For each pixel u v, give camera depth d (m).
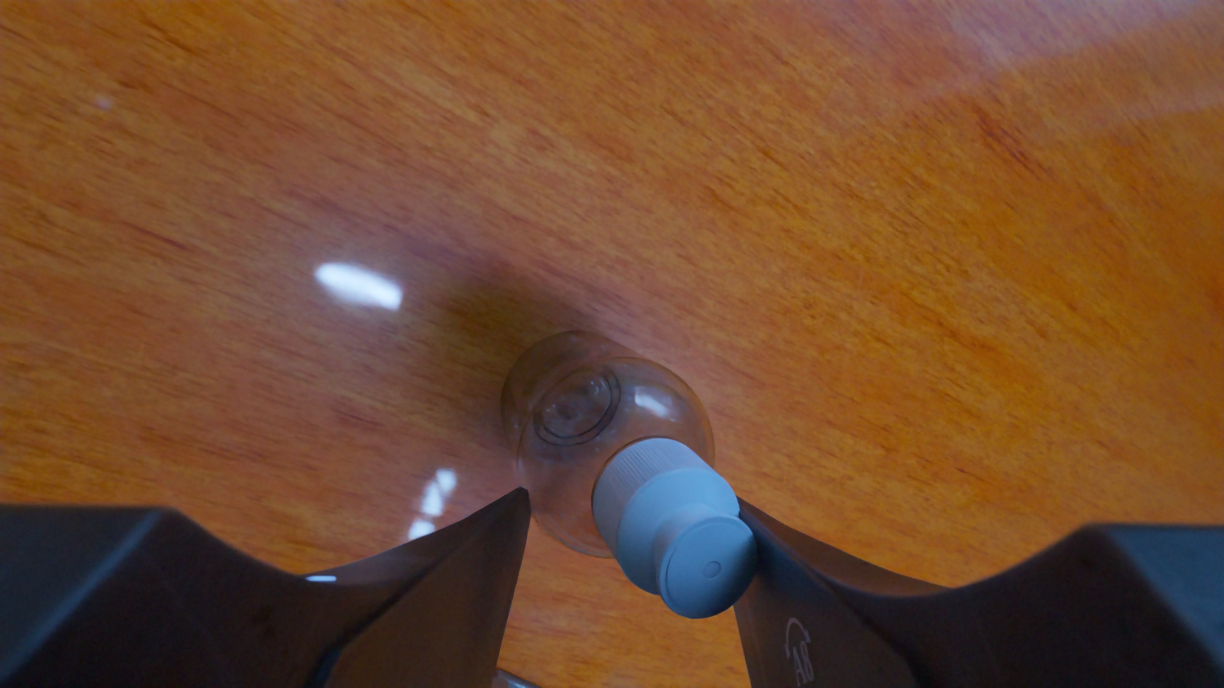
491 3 0.190
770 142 0.234
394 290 0.194
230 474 0.185
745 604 0.114
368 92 0.181
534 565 0.228
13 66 0.152
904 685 0.053
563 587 0.234
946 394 0.293
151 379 0.174
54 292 0.162
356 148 0.183
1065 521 0.345
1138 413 0.353
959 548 0.315
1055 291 0.309
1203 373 0.371
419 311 0.197
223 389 0.181
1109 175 0.309
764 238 0.240
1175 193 0.331
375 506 0.203
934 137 0.263
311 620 0.050
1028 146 0.285
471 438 0.211
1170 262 0.340
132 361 0.171
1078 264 0.312
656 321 0.229
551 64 0.199
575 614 0.238
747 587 0.105
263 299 0.181
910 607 0.054
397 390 0.199
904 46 0.249
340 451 0.196
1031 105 0.281
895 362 0.277
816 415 0.265
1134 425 0.354
